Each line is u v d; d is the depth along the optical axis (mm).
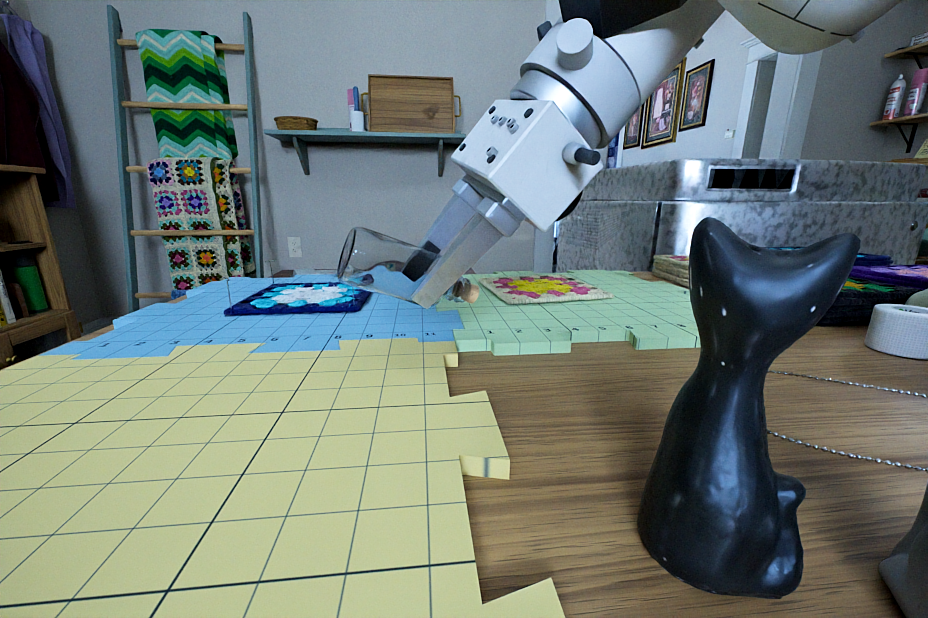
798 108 2350
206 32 1918
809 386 266
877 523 153
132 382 246
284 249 2254
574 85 223
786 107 2379
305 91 2061
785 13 169
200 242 2006
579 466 185
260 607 110
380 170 2201
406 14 2021
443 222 295
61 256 1984
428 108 2054
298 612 109
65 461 172
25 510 145
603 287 519
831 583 129
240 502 149
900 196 986
